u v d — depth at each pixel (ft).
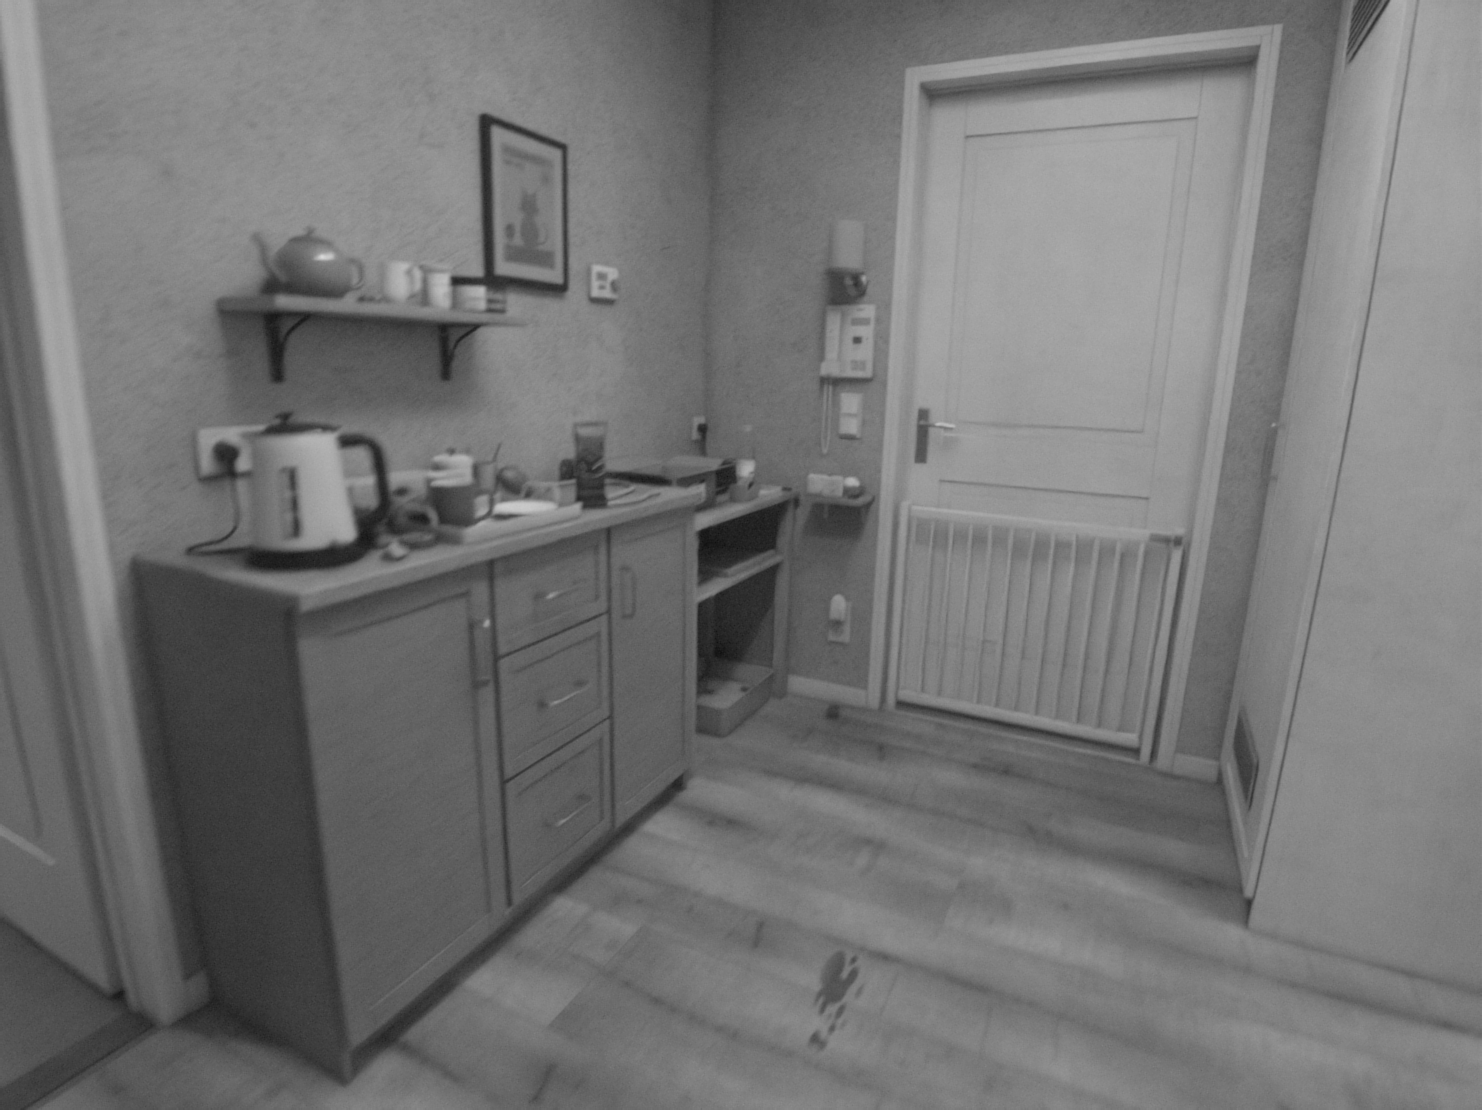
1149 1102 4.422
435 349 5.994
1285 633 5.816
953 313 8.662
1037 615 8.875
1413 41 4.475
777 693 9.881
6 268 3.808
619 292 7.961
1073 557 8.369
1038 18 7.440
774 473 9.612
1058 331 8.215
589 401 7.752
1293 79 6.671
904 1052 4.751
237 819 4.331
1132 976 5.391
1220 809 7.538
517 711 5.270
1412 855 5.276
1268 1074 4.603
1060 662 8.639
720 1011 5.033
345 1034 4.288
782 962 5.474
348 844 4.148
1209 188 7.374
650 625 6.651
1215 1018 5.027
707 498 8.052
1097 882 6.413
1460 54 4.391
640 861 6.562
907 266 8.428
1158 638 8.130
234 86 4.439
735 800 7.536
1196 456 7.865
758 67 8.731
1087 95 7.668
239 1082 4.380
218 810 4.408
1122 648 8.551
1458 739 5.037
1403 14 4.475
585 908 5.968
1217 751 7.997
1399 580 5.025
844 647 9.646
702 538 9.929
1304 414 6.162
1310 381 6.087
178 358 4.376
